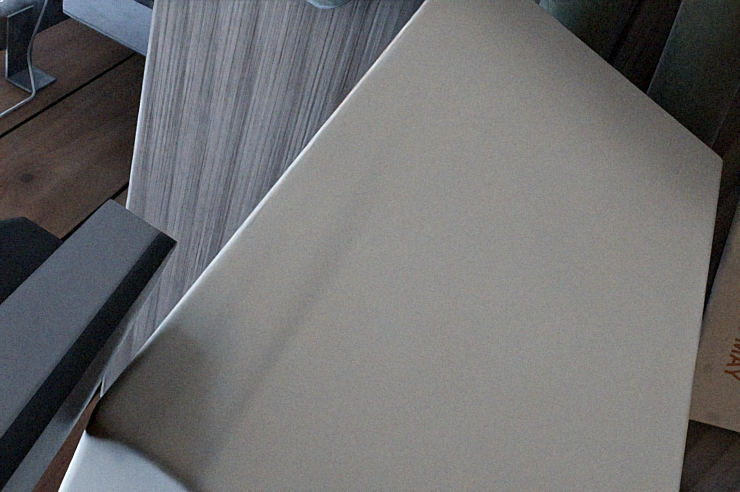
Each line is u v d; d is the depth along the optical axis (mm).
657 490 95
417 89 114
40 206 902
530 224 110
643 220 124
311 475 75
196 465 70
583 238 114
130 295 56
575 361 100
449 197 105
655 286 116
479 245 103
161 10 200
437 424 85
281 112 203
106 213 63
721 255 180
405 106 111
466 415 87
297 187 93
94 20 904
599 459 93
